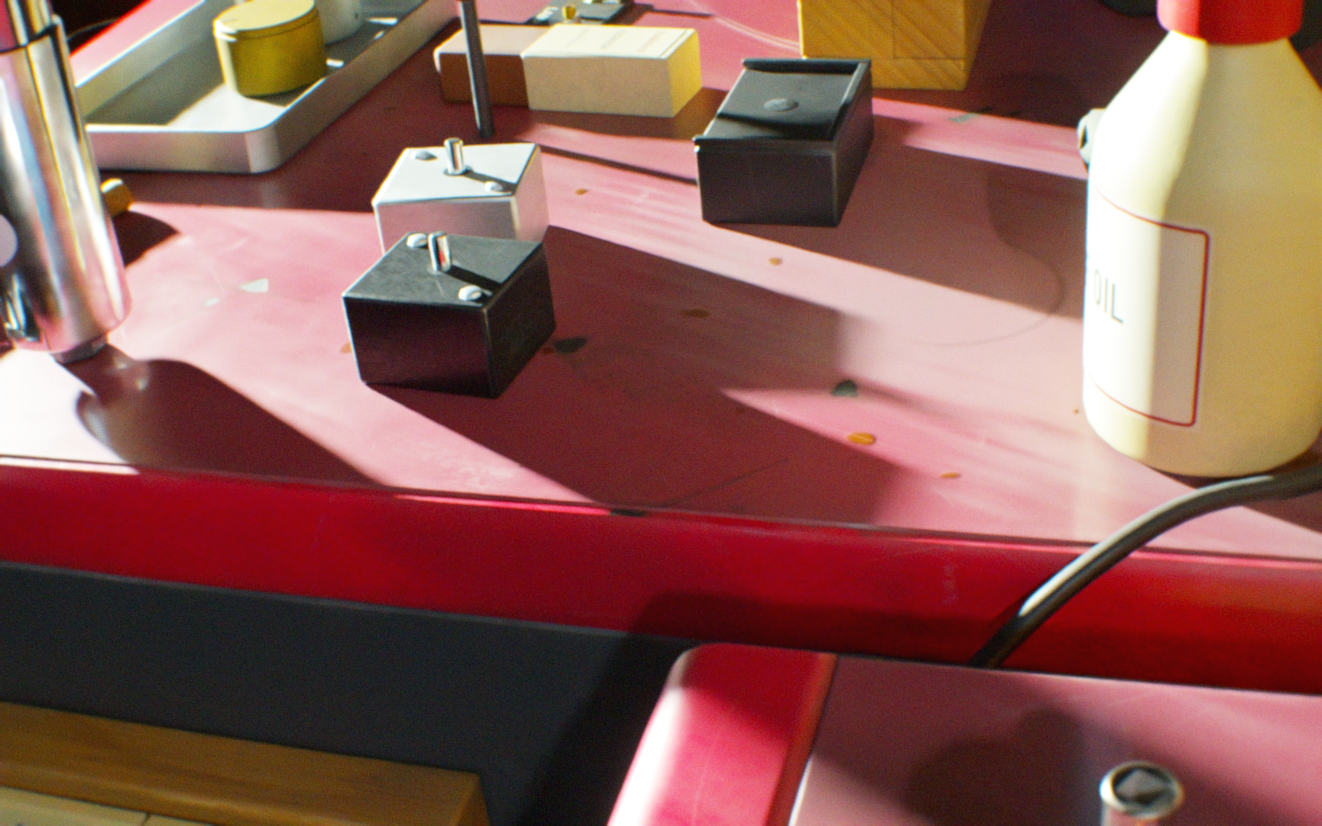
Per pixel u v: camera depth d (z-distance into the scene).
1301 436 0.393
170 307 0.525
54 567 0.475
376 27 0.726
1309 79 0.365
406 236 0.484
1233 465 0.391
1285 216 0.358
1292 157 0.355
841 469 0.415
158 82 0.698
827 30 0.612
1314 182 0.357
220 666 0.476
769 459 0.422
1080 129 0.539
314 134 0.628
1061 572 0.376
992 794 0.250
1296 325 0.374
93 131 0.618
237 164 0.605
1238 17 0.349
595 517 0.411
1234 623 0.374
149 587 0.466
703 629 0.417
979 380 0.444
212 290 0.532
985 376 0.445
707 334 0.477
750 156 0.520
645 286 0.505
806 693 0.274
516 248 0.471
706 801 0.255
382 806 0.460
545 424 0.446
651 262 0.518
